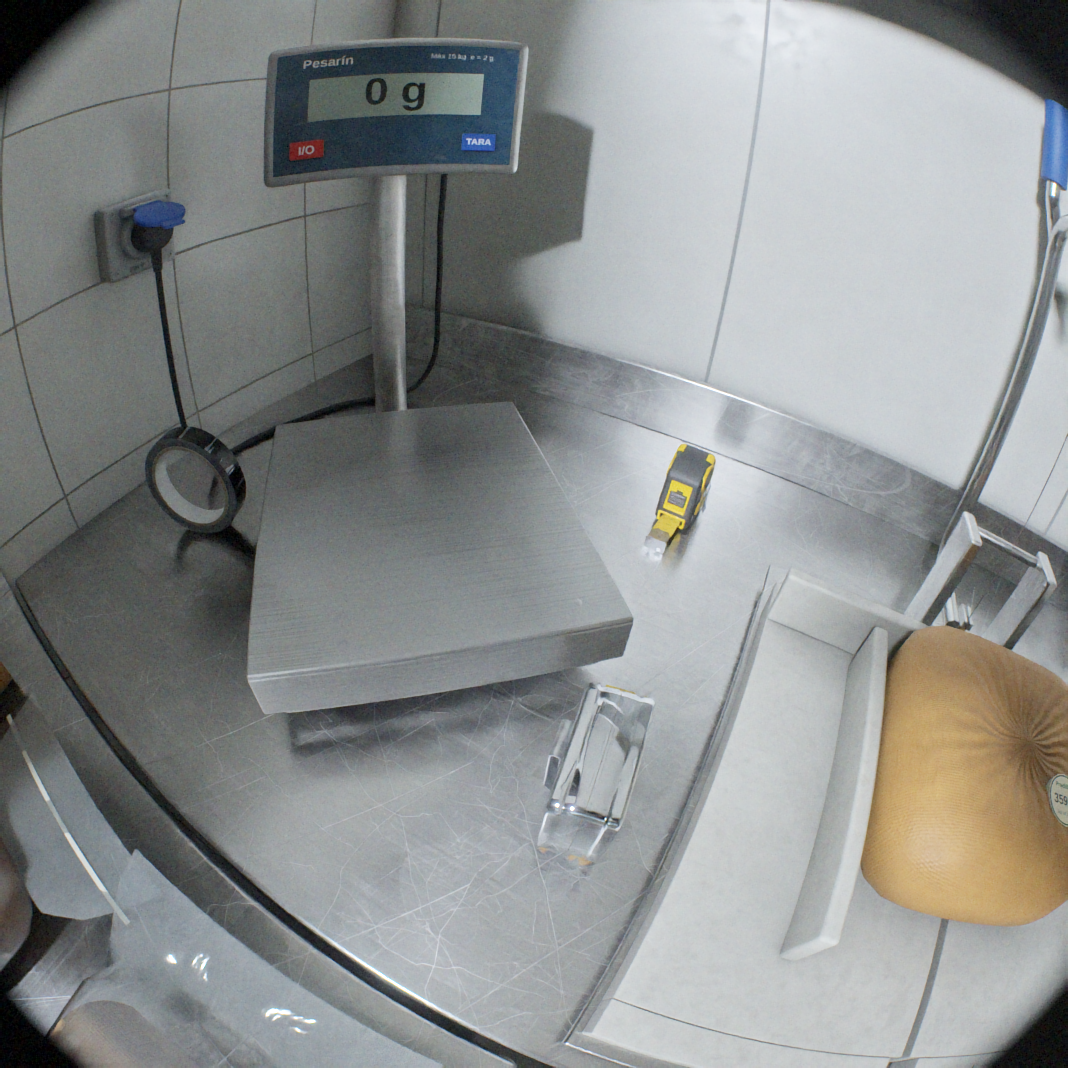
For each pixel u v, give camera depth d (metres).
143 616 0.393
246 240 0.533
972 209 0.358
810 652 0.365
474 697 0.379
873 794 0.235
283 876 0.261
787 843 0.254
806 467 0.616
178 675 0.357
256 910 0.240
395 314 0.510
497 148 0.411
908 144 0.358
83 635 0.364
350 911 0.253
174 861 0.249
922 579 0.516
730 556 0.518
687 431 0.672
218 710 0.341
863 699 0.290
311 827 0.290
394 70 0.336
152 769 0.294
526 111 0.534
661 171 0.516
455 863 0.286
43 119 0.215
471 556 0.384
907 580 0.512
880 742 0.259
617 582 0.479
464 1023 0.209
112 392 0.457
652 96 0.463
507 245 0.657
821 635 0.369
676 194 0.525
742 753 0.301
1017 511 0.495
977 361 0.446
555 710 0.376
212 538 0.475
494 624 0.339
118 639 0.370
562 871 0.287
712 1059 0.160
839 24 0.305
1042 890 0.144
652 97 0.464
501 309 0.716
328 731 0.344
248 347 0.613
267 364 0.654
